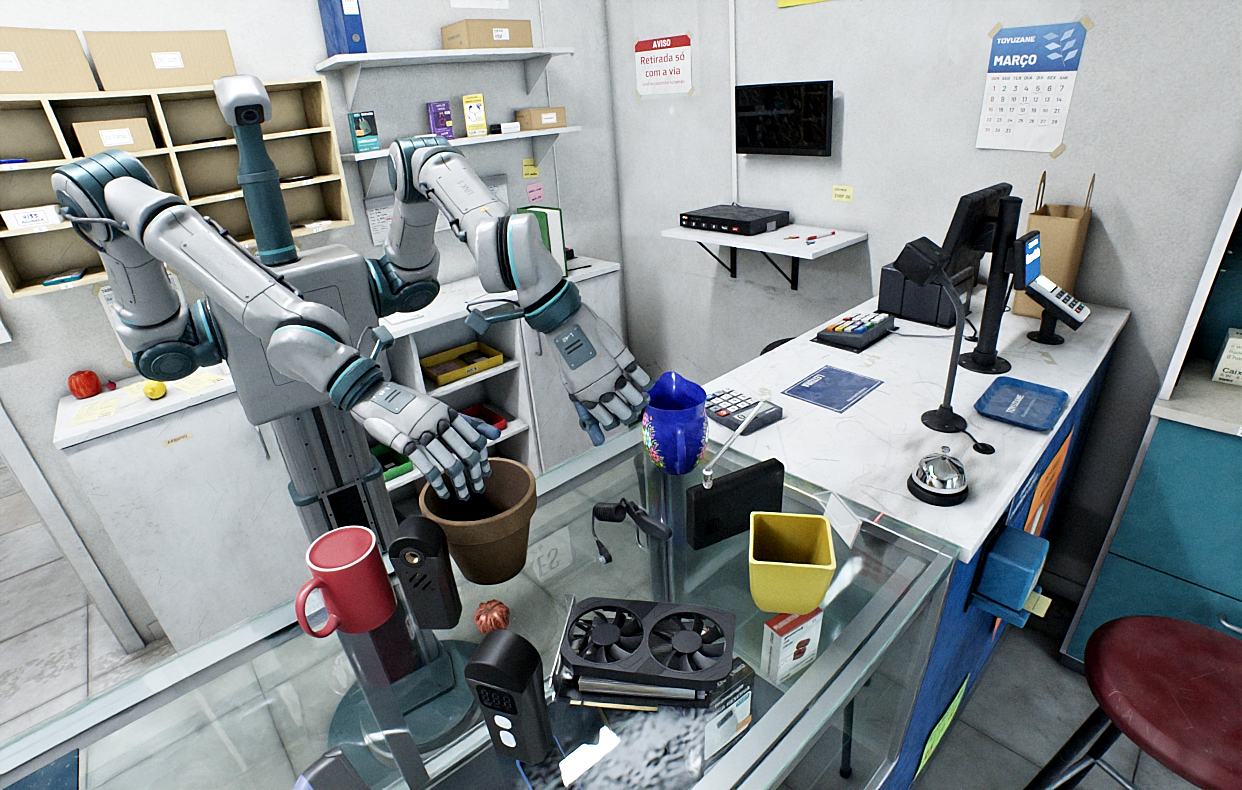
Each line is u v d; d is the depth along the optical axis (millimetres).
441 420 632
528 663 466
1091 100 1324
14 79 1170
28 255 1398
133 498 1420
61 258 1443
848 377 1169
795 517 664
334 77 1784
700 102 2199
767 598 624
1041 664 1547
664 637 600
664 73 2270
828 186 1937
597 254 2719
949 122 1584
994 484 817
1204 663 820
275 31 1636
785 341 2081
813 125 1822
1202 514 1146
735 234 1974
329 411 1211
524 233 584
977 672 1323
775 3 1836
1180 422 1127
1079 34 1297
